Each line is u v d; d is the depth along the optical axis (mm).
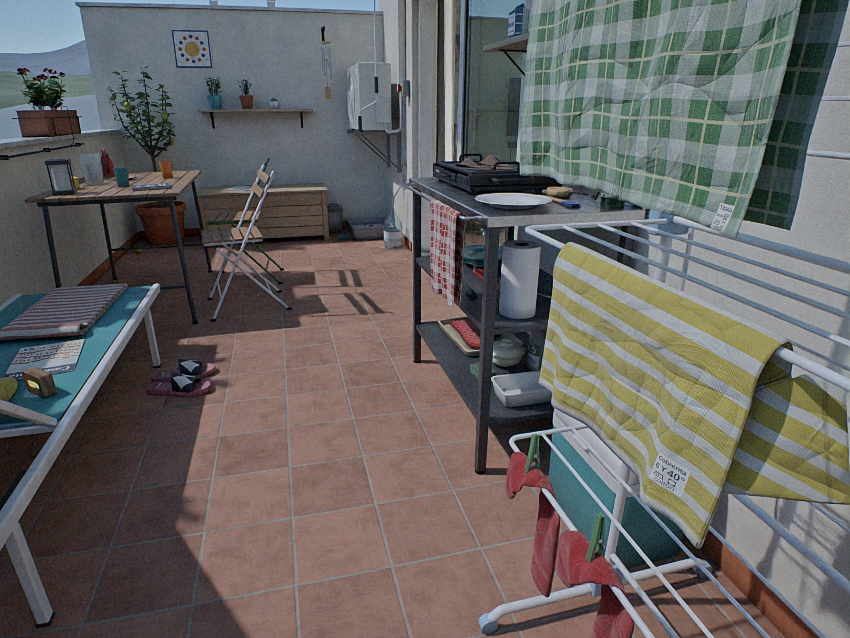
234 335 2830
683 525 498
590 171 628
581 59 614
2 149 2578
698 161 462
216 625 1223
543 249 2211
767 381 436
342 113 5029
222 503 1614
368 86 4243
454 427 2014
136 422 2031
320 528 1520
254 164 4990
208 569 1376
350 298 3393
